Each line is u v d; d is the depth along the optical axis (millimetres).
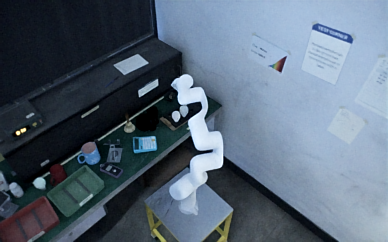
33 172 1874
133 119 2294
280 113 2033
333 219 2218
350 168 1855
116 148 2100
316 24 1522
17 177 1945
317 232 2422
